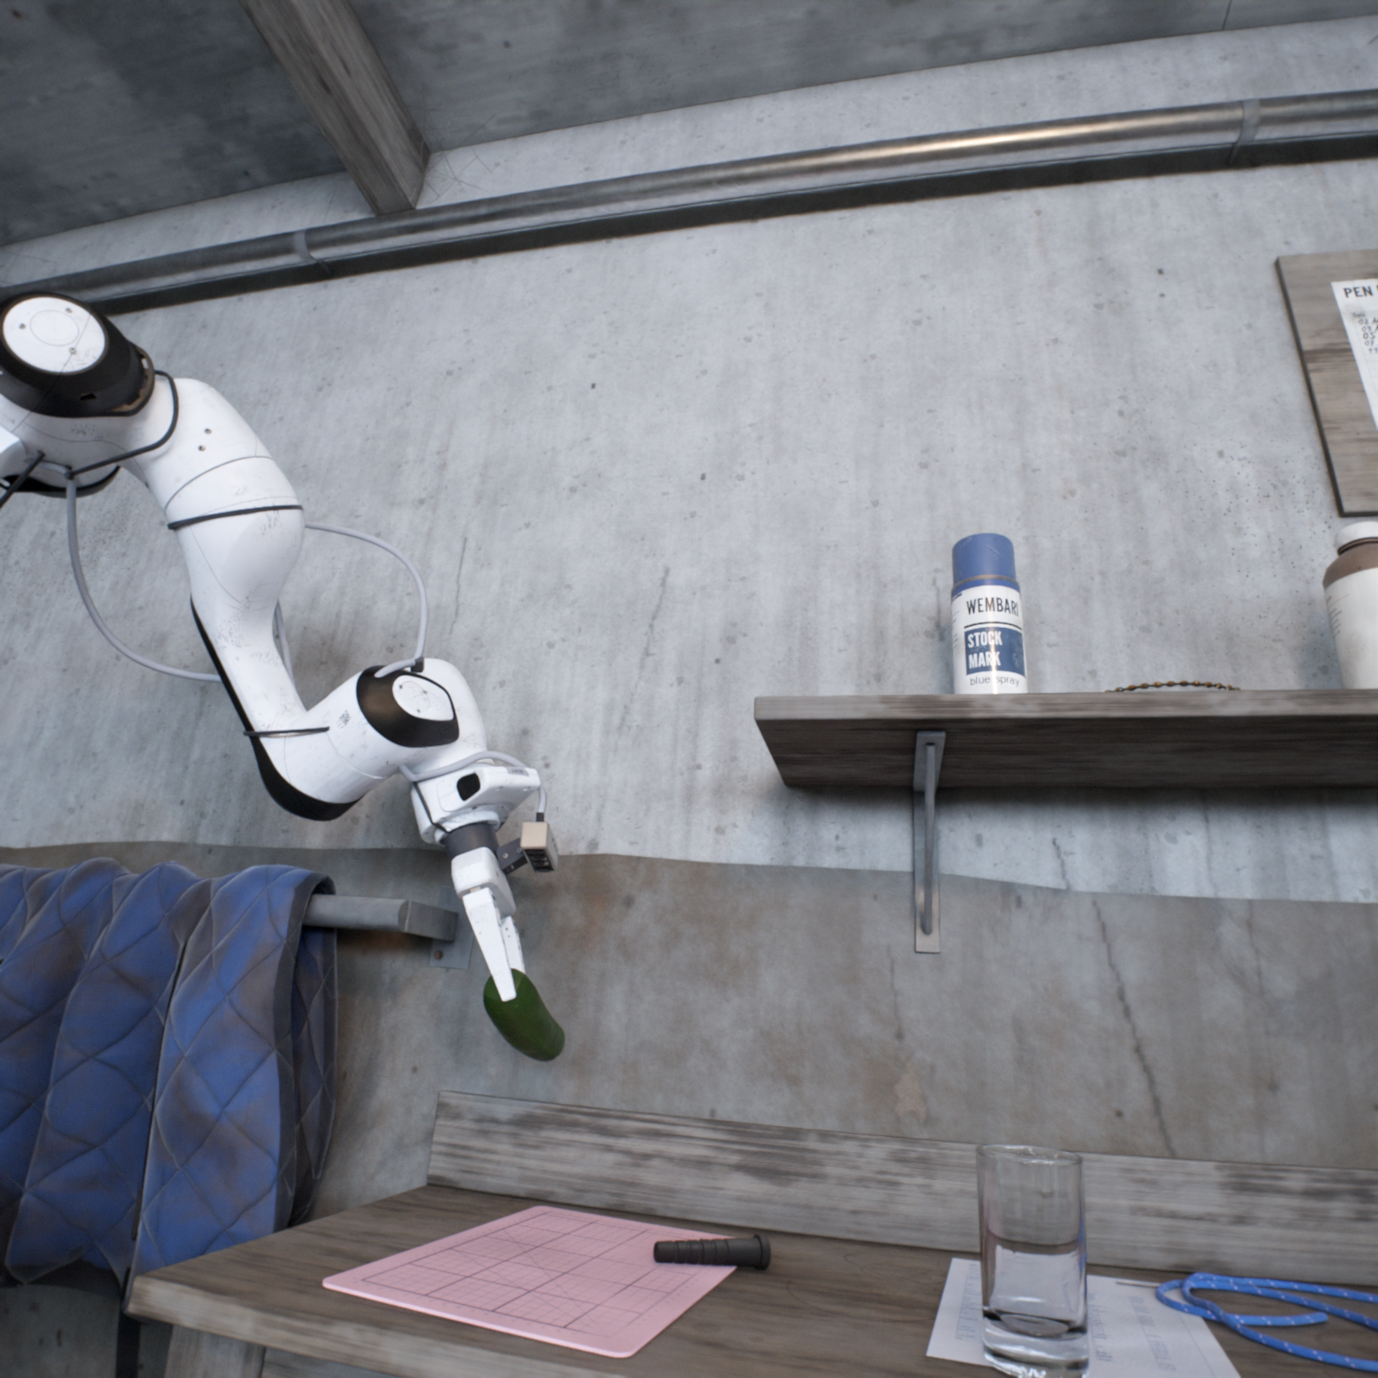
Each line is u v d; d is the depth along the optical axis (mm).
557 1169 836
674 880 937
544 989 925
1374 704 633
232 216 1583
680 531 1100
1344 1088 733
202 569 758
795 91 1359
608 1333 494
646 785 986
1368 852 797
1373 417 938
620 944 925
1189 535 950
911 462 1062
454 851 809
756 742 976
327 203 1527
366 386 1326
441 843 838
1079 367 1058
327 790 787
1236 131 1059
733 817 950
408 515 1211
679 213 1312
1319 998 763
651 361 1214
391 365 1331
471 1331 486
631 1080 872
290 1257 587
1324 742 697
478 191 1441
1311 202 1072
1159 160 1149
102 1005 851
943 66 1308
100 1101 836
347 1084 935
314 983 921
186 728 1164
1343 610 755
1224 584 921
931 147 1139
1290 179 1092
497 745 1047
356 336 1375
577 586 1104
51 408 658
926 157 1145
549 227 1366
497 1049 913
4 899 966
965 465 1044
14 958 881
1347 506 909
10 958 881
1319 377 970
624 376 1215
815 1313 561
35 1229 781
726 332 1203
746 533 1077
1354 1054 741
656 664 1039
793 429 1118
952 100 1276
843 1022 848
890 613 996
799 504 1076
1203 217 1100
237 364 1418
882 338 1140
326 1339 479
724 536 1083
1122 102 1202
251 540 751
